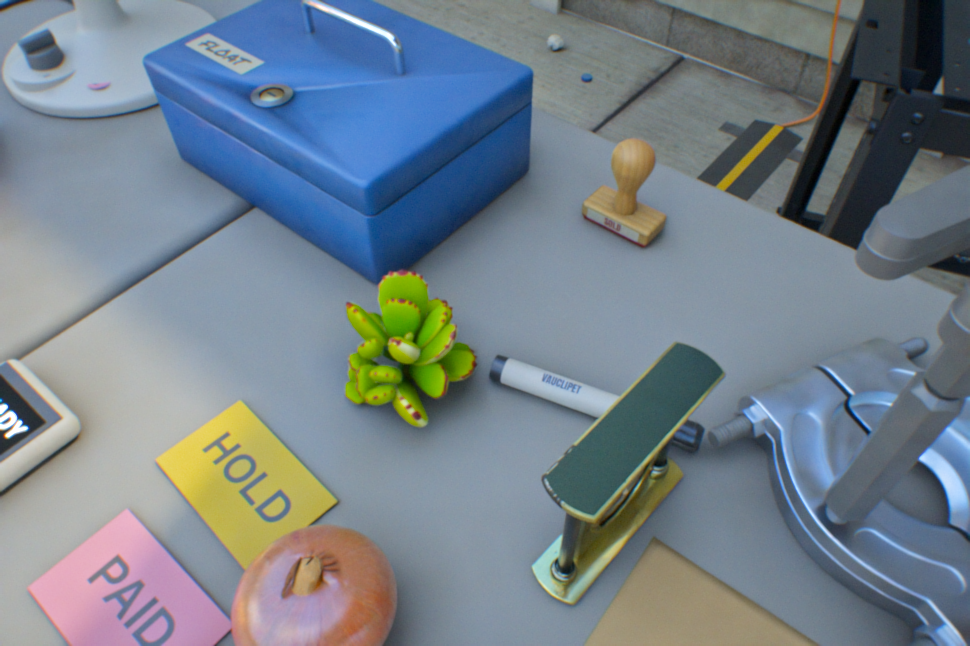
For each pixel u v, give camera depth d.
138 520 0.406
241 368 0.477
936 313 0.503
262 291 0.522
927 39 0.799
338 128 0.488
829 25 1.821
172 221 0.571
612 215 0.547
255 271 0.535
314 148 0.474
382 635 0.327
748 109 1.952
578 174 0.605
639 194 0.588
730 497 0.415
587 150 0.626
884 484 0.332
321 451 0.436
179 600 0.377
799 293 0.516
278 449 0.435
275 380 0.471
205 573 0.388
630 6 2.166
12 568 0.391
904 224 0.204
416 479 0.424
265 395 0.463
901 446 0.307
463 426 0.447
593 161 0.616
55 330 0.507
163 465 0.428
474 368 0.443
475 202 0.561
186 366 0.478
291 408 0.456
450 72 0.533
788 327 0.496
